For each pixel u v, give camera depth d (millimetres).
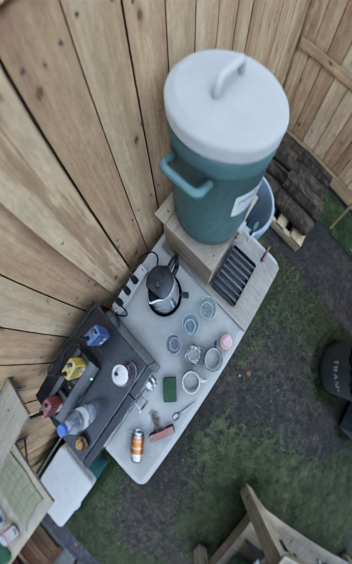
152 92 558
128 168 681
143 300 1066
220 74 352
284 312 1789
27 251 480
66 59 302
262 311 1792
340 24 924
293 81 1582
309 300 1809
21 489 683
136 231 988
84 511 1429
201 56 425
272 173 1834
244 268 1058
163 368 1002
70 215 542
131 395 746
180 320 1047
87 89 386
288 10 839
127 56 412
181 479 1520
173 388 953
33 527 646
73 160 470
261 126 378
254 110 385
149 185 859
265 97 396
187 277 1089
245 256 1083
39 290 594
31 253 496
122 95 478
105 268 877
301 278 1850
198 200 571
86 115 426
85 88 380
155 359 1010
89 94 398
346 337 1735
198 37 545
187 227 764
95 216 676
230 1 522
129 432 939
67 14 242
